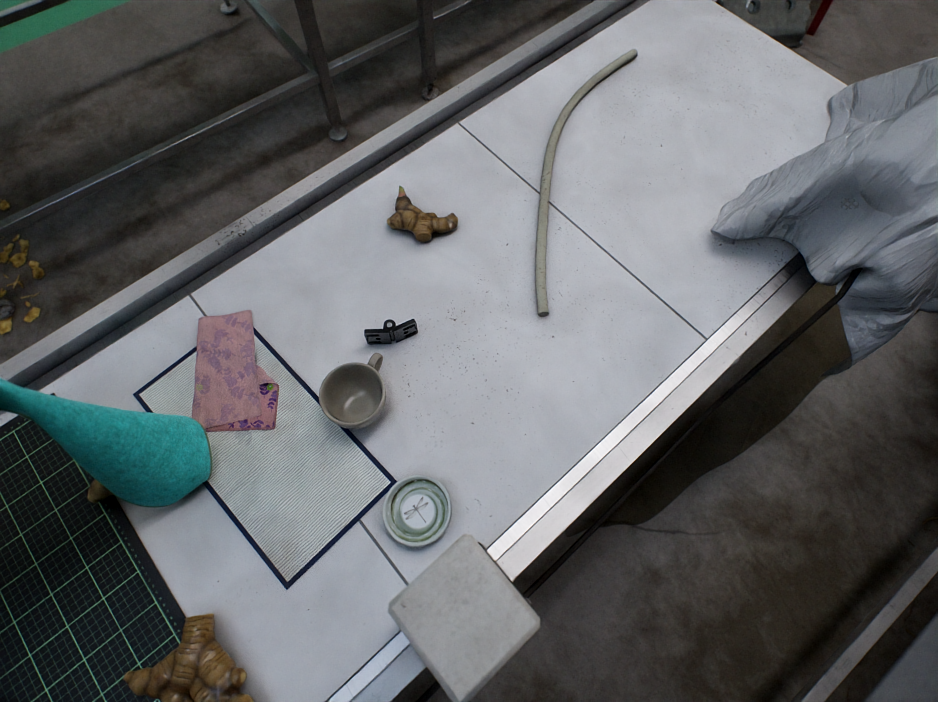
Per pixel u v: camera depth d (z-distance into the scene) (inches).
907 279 30.24
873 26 91.30
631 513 58.15
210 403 32.66
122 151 78.16
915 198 29.12
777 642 53.27
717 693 51.44
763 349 66.32
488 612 20.86
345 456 31.55
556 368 34.09
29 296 68.21
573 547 34.06
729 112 43.39
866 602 54.83
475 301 36.01
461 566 21.53
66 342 33.15
